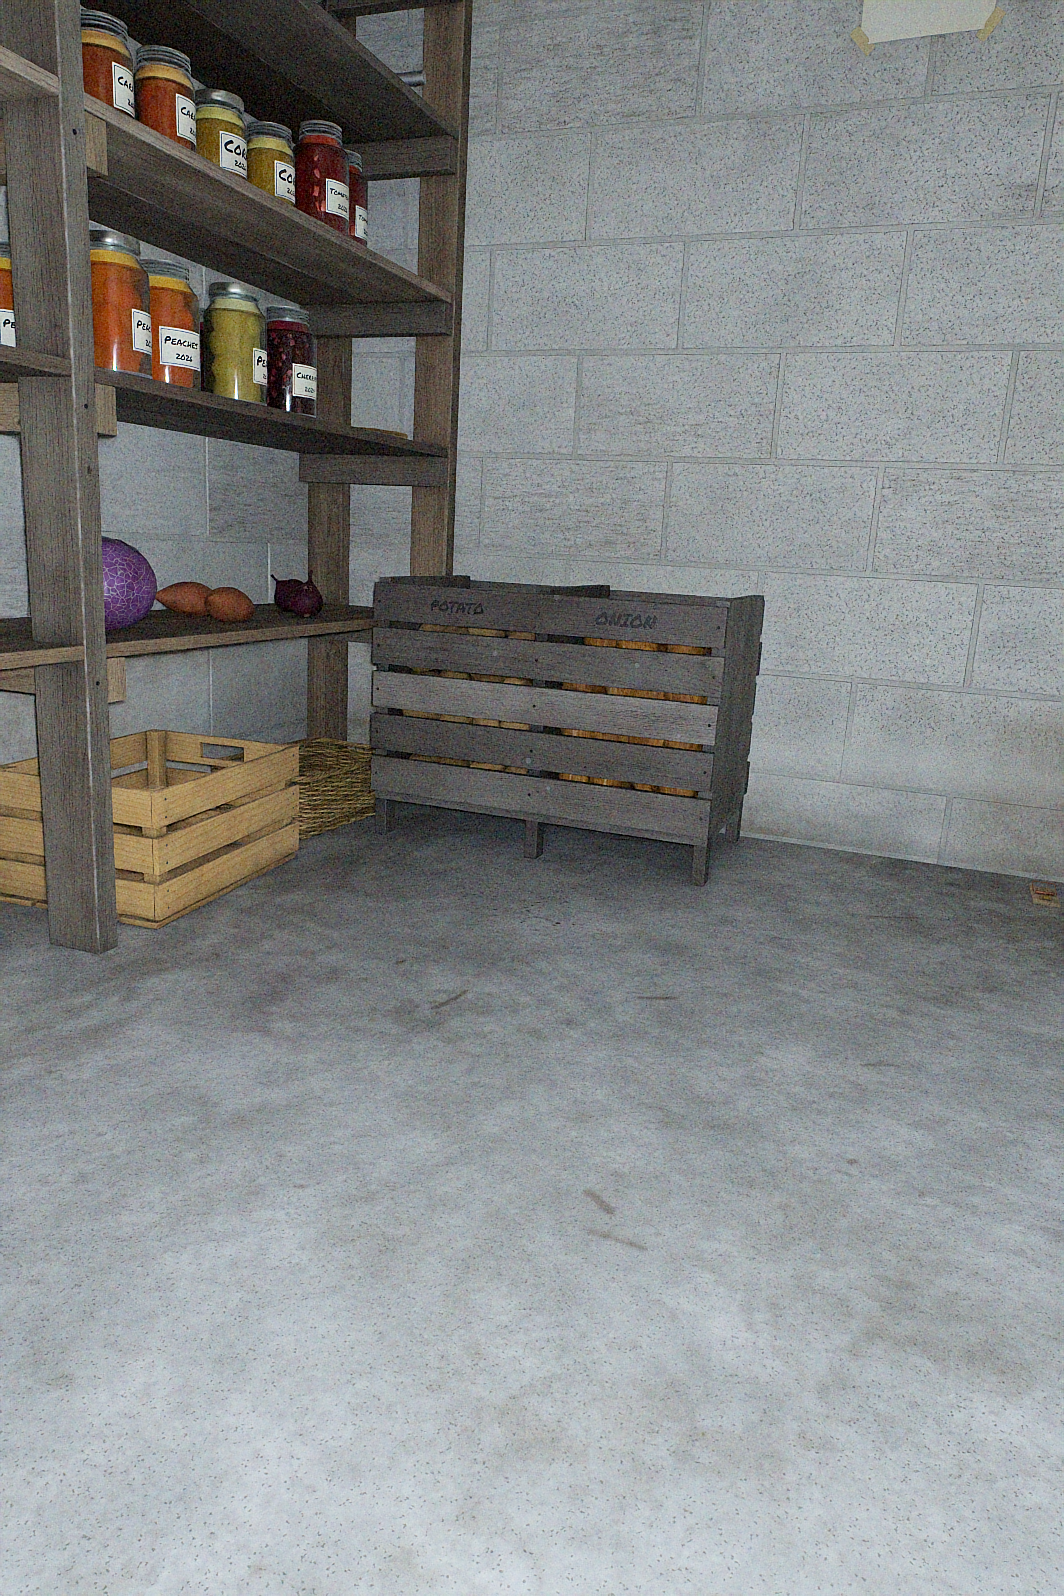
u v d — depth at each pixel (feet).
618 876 6.200
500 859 6.406
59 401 4.161
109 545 4.916
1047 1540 2.102
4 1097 3.496
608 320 6.872
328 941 4.978
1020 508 6.228
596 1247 2.908
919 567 6.489
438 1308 2.645
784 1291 2.774
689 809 5.952
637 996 4.552
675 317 6.717
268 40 5.539
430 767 6.500
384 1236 2.906
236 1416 2.292
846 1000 4.628
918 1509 2.156
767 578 6.827
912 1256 2.942
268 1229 2.909
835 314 6.380
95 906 4.623
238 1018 4.148
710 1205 3.122
